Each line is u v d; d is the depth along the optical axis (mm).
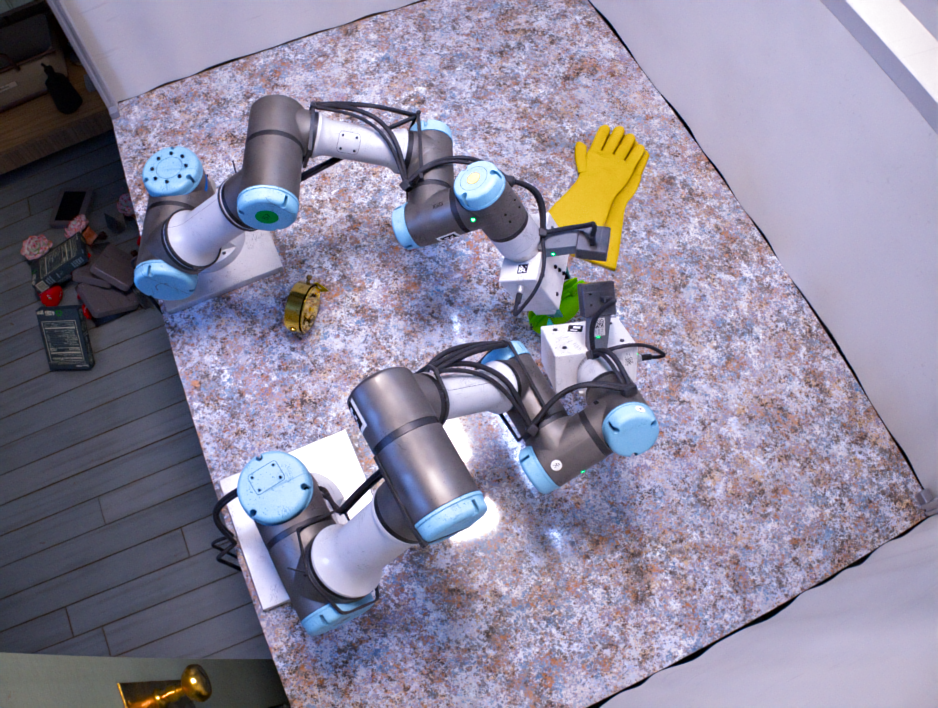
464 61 1398
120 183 2351
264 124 881
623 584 1014
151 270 971
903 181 892
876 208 959
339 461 1069
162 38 1282
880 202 947
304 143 914
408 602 1004
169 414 2032
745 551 1031
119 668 840
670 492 1066
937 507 1021
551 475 840
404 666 970
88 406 2040
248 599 1835
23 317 2153
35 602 1817
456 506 669
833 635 653
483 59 1401
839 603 817
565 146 1315
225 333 1165
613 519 1051
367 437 718
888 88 854
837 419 1111
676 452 1091
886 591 731
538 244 982
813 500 1060
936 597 581
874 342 1072
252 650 1785
